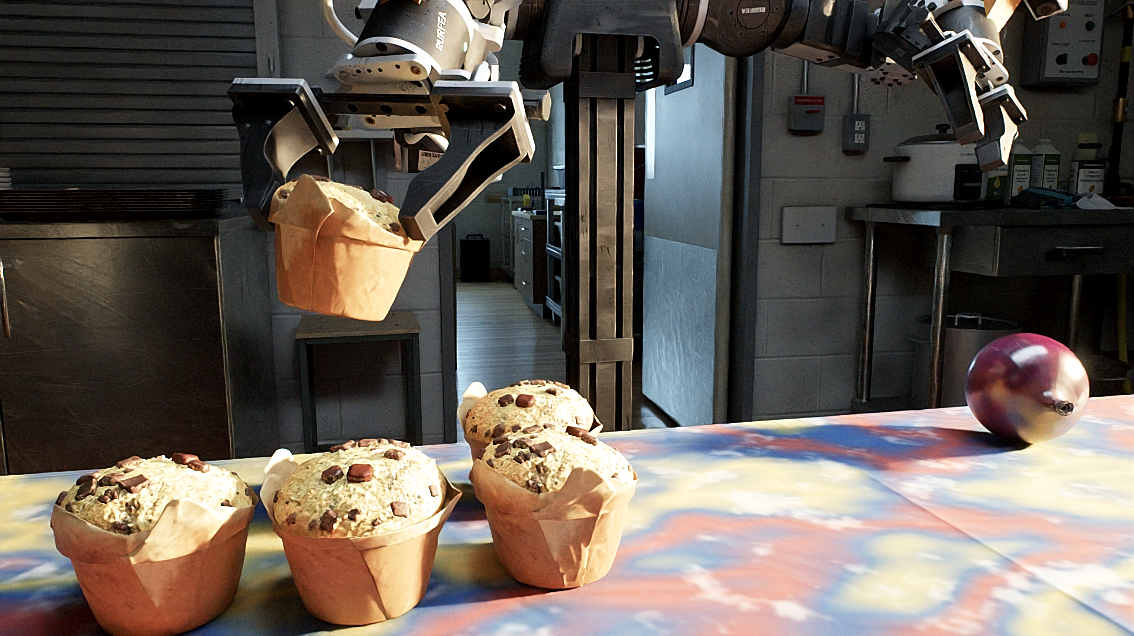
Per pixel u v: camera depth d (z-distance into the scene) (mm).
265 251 2376
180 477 325
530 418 426
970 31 691
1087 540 403
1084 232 2355
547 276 5987
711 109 2808
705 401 2960
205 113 2287
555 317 5799
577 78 837
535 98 411
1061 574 368
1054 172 2709
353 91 454
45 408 1777
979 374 546
